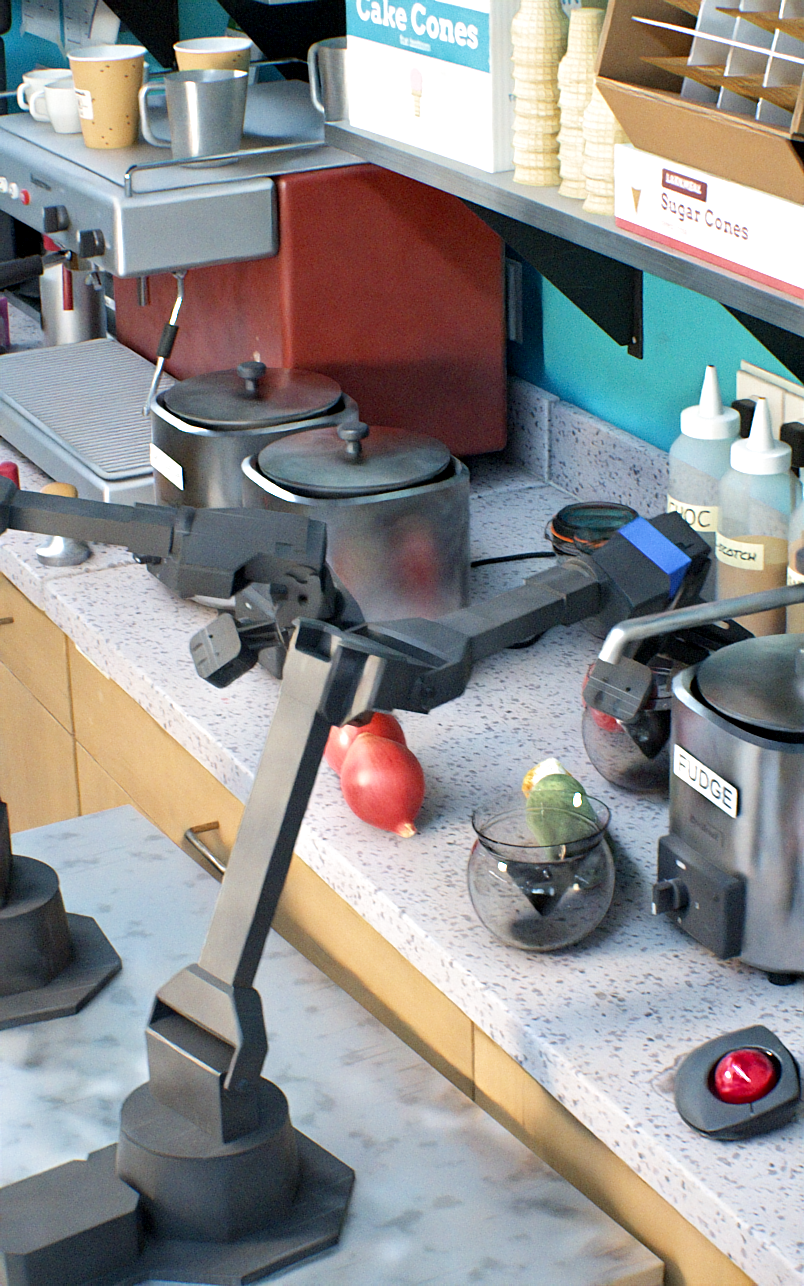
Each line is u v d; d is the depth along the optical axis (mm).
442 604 2491
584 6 2496
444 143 2586
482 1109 2094
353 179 2837
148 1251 1840
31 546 2911
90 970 2223
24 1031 2147
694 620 1904
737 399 2687
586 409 3004
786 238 2061
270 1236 1856
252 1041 1823
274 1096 1898
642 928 2070
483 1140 1985
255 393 2681
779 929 1951
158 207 2744
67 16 4320
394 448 2503
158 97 3252
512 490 3056
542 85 2425
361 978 2271
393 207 2870
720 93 2141
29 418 3048
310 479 2437
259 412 2631
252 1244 1847
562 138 2400
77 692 2852
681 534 2026
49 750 2994
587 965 2018
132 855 2442
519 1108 2029
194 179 2785
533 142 2448
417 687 1834
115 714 2746
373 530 2427
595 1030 1927
